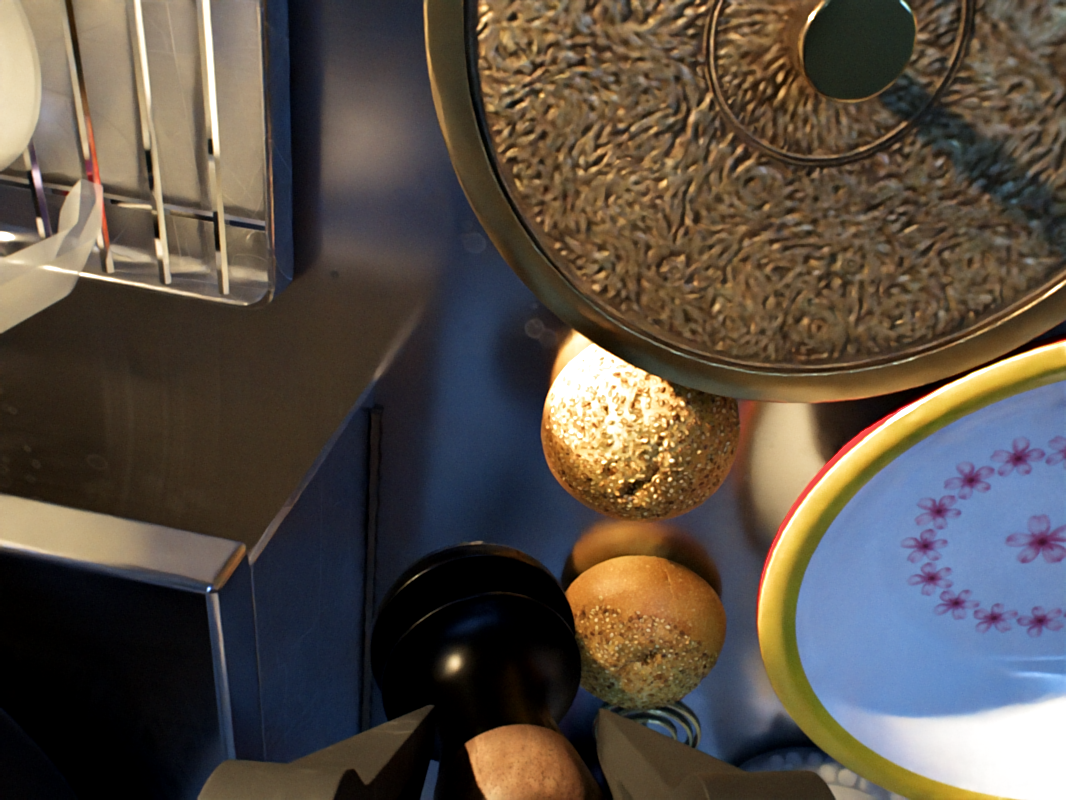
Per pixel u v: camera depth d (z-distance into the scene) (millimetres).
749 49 183
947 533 288
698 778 112
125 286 268
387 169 257
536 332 279
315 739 310
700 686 354
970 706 306
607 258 213
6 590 197
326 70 245
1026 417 261
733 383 225
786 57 183
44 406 329
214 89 234
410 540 335
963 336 210
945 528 287
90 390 321
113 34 245
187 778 227
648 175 201
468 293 275
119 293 296
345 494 288
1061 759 296
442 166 254
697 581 307
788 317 214
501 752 160
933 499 282
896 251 201
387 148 254
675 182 201
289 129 248
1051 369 209
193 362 306
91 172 251
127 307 298
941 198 194
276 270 259
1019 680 308
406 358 292
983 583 297
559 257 216
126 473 340
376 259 274
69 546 192
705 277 212
